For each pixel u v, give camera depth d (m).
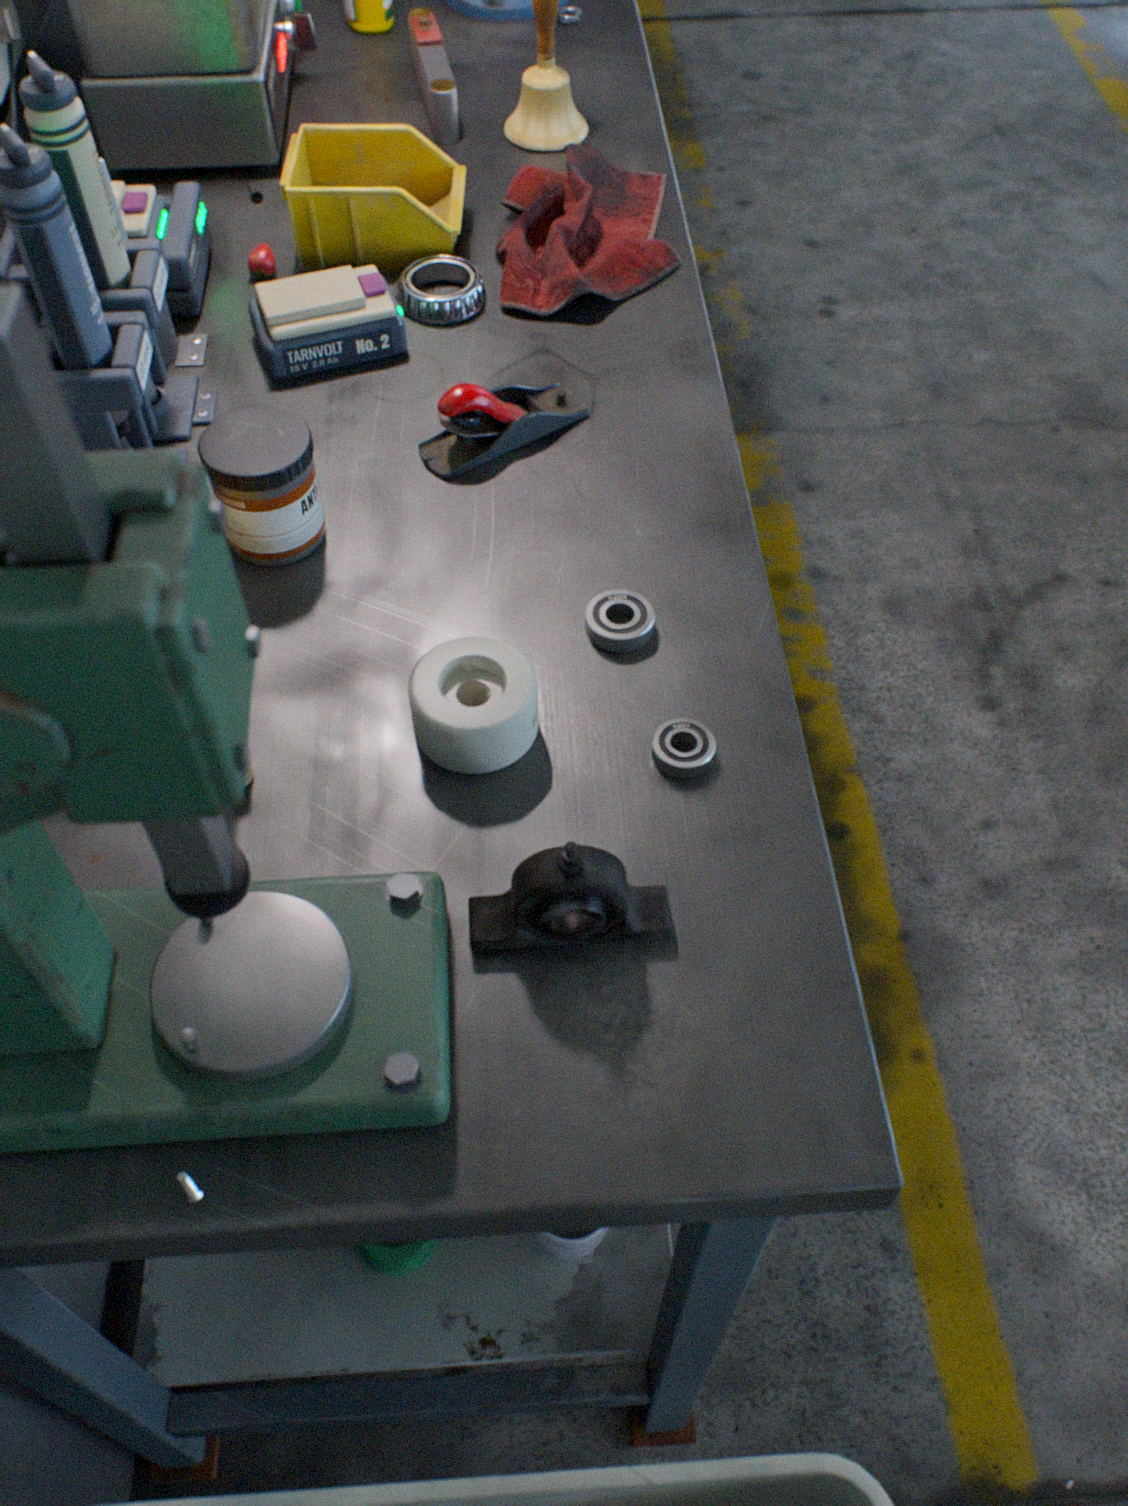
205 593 0.430
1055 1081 1.621
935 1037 1.657
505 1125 0.663
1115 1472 1.360
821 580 2.150
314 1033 0.641
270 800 0.786
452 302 1.063
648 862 0.759
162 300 0.928
